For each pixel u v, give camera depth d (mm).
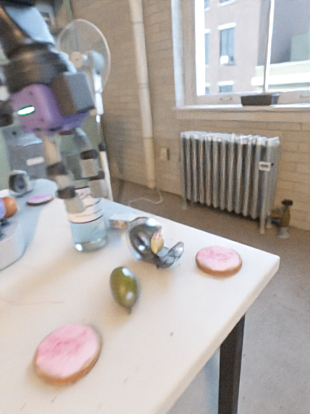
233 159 1849
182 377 261
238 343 476
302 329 1140
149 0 2164
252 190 1882
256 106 1815
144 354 285
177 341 297
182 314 332
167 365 272
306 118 1627
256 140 1687
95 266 439
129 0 2160
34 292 391
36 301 373
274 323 1181
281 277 1450
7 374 276
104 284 396
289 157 1793
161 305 348
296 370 982
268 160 1662
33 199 723
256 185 1777
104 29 2648
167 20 2108
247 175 1799
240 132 1986
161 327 316
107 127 3160
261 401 897
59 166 266
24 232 571
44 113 245
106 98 2991
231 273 391
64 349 287
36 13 258
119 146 3116
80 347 288
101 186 319
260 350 1068
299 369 984
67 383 263
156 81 2397
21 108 252
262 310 1254
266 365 1009
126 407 238
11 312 358
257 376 974
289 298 1307
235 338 463
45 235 551
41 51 242
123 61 2608
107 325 325
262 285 385
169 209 2375
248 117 1887
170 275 402
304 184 1781
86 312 347
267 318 1209
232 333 463
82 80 256
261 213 1815
